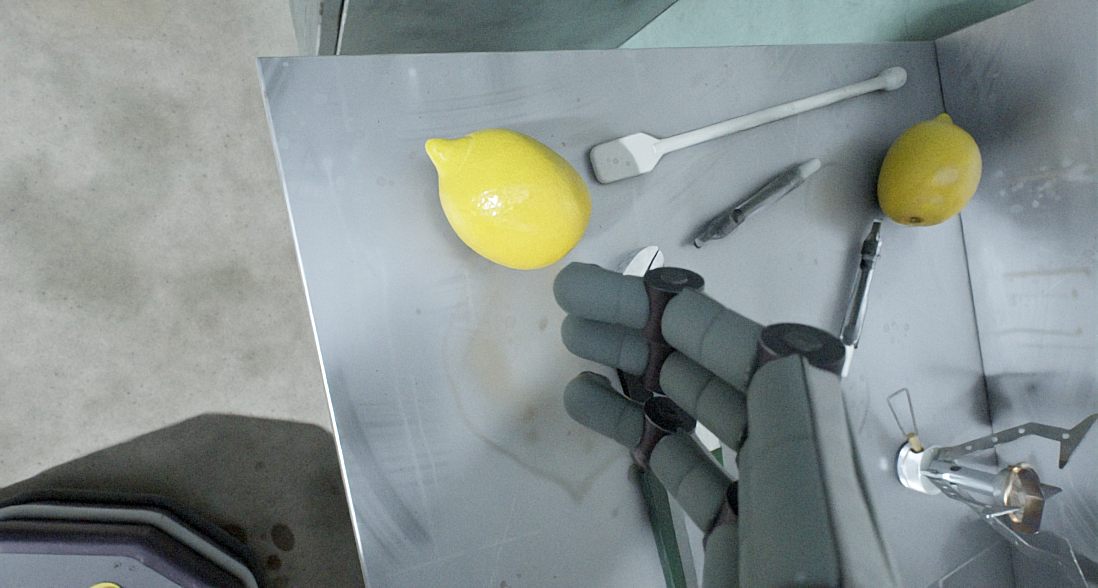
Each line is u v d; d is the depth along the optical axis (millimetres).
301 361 1047
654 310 127
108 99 940
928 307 456
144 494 867
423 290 290
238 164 1016
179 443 965
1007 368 466
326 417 1062
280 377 1032
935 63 470
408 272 287
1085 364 418
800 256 399
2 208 880
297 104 268
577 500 322
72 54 923
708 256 366
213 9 1008
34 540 690
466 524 295
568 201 259
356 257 277
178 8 986
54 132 910
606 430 148
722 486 127
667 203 354
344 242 275
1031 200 429
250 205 1021
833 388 94
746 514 99
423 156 292
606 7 727
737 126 367
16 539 683
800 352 100
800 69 405
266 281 1028
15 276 884
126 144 948
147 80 964
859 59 432
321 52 707
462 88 302
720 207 371
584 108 332
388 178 284
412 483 284
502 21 711
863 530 68
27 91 897
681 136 350
